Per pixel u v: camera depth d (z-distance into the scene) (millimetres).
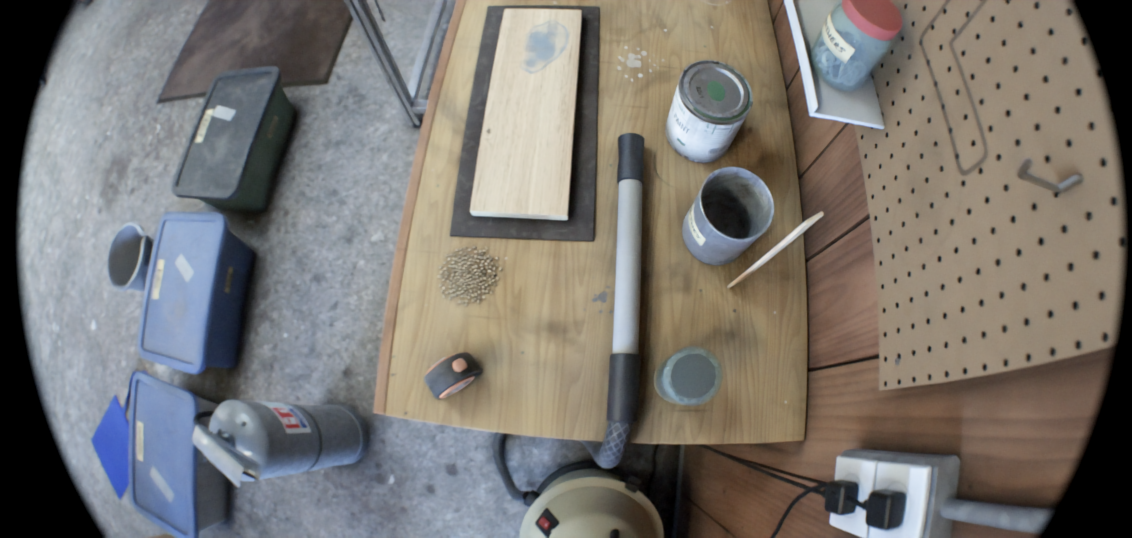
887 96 437
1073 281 182
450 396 647
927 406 362
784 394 642
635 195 700
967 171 308
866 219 537
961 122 313
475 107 786
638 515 1027
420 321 681
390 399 645
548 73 783
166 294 1323
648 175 749
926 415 361
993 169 274
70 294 1584
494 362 663
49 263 1639
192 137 1518
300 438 1040
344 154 1782
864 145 494
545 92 771
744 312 681
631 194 699
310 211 1708
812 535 525
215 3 2152
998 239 267
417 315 683
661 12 858
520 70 786
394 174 1750
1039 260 219
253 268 1637
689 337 671
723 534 886
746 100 651
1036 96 215
